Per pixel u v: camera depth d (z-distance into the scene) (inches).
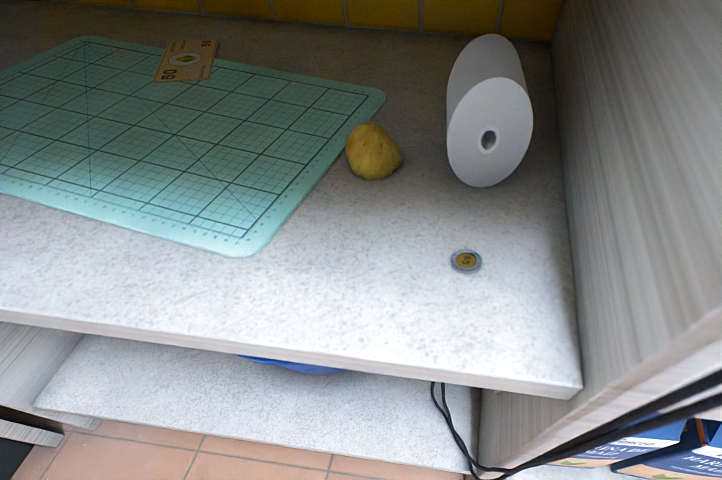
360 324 7.47
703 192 4.27
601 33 8.83
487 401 18.65
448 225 9.14
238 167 10.07
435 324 7.51
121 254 8.36
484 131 8.55
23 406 19.87
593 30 9.52
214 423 19.90
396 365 7.17
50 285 7.83
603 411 6.99
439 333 7.40
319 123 11.38
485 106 8.04
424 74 13.54
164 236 8.57
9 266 8.09
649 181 5.55
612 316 6.14
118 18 15.71
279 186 9.67
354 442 19.52
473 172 9.55
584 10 10.69
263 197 9.41
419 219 9.23
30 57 13.55
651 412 5.03
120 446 23.88
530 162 10.67
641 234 5.56
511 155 9.08
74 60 13.30
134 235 8.70
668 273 4.73
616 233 6.44
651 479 18.41
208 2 15.71
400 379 21.57
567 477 18.80
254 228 8.79
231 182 9.71
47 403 20.29
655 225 5.21
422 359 7.07
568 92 11.19
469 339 7.34
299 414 20.28
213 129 11.06
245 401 20.62
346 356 7.13
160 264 8.22
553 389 7.11
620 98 7.11
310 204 9.45
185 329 7.31
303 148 10.63
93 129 10.91
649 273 5.19
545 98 12.76
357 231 8.94
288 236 8.80
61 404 20.28
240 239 8.58
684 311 4.31
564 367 7.04
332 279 8.10
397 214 9.31
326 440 19.54
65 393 20.63
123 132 10.87
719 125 4.16
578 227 8.49
